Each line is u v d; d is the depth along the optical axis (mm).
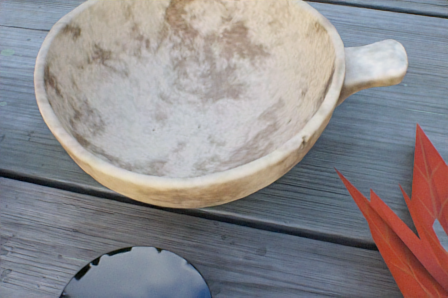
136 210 241
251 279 217
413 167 246
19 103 286
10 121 278
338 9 318
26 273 224
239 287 216
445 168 239
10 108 284
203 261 223
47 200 246
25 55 309
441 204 229
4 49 314
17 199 248
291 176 247
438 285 200
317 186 243
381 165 248
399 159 249
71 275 223
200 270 221
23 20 330
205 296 171
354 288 212
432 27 305
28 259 228
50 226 238
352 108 270
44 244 232
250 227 232
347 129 262
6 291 220
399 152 252
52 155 263
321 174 247
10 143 269
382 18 311
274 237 228
